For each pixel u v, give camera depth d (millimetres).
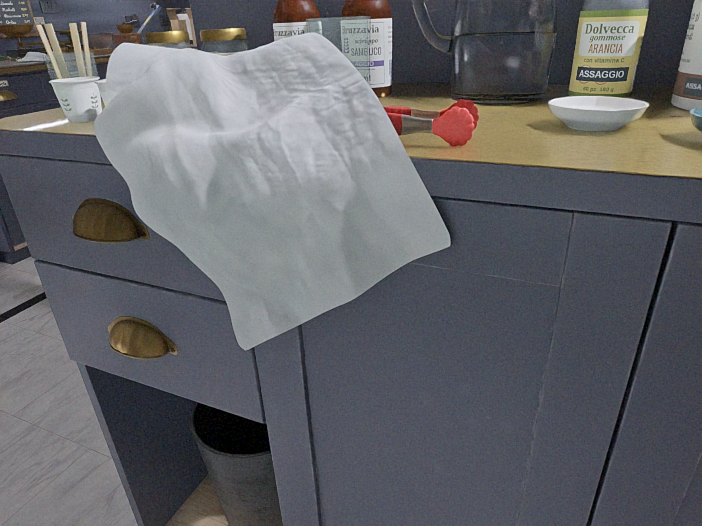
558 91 622
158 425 924
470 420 466
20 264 2391
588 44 502
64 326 687
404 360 467
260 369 549
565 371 393
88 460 1278
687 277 325
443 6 696
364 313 463
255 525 905
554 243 352
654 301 346
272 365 538
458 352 438
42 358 1689
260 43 836
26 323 1898
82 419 1415
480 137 404
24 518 1128
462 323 423
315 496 614
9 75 2195
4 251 2367
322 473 600
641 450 395
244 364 557
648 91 597
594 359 378
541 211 346
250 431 1059
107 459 1279
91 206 533
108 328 638
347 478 583
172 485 988
